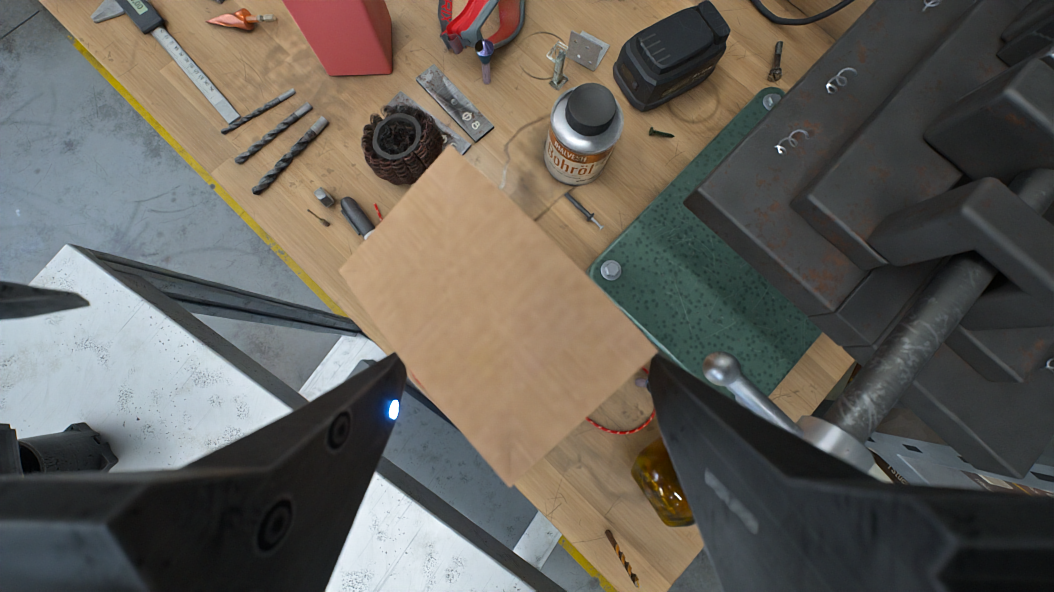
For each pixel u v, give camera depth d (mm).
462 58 505
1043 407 191
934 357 193
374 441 106
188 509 55
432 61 503
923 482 435
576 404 99
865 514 55
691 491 100
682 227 446
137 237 1357
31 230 1348
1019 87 159
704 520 95
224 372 405
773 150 206
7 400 394
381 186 477
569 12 520
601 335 98
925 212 161
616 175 489
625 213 483
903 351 152
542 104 500
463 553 388
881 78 214
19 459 309
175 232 1364
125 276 440
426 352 111
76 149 1394
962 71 200
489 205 109
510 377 104
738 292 437
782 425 148
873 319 194
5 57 1434
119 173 1387
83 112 1415
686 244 443
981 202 144
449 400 108
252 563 67
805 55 523
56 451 347
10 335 403
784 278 203
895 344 155
